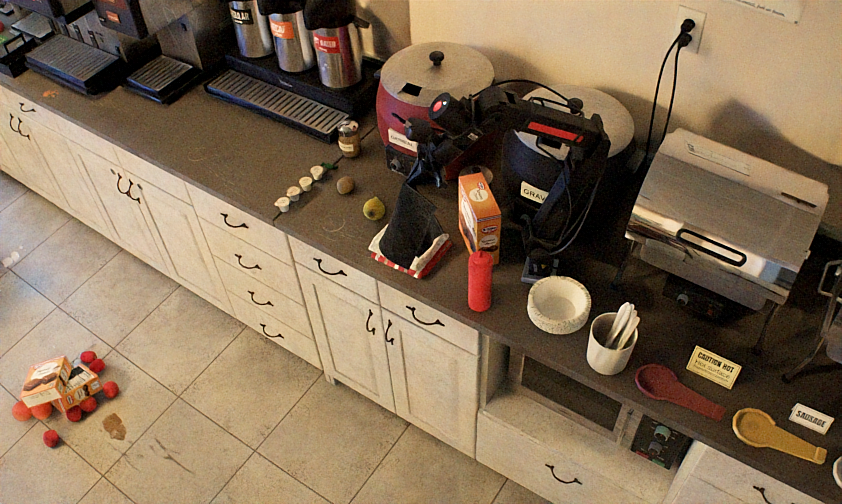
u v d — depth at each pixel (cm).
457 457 244.1
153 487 238.6
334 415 256.4
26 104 258.0
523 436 201.8
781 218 141.0
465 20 200.9
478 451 225.4
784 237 140.3
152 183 234.3
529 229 166.5
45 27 268.1
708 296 162.2
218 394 263.3
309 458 245.3
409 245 161.6
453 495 234.9
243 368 270.7
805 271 176.1
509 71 204.5
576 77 192.4
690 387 155.4
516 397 207.9
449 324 183.0
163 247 268.6
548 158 165.7
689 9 159.5
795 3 143.8
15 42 269.0
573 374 160.3
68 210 313.2
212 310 289.8
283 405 259.6
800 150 166.6
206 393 263.7
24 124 274.1
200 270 261.2
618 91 187.4
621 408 182.0
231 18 240.2
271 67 228.4
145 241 277.2
